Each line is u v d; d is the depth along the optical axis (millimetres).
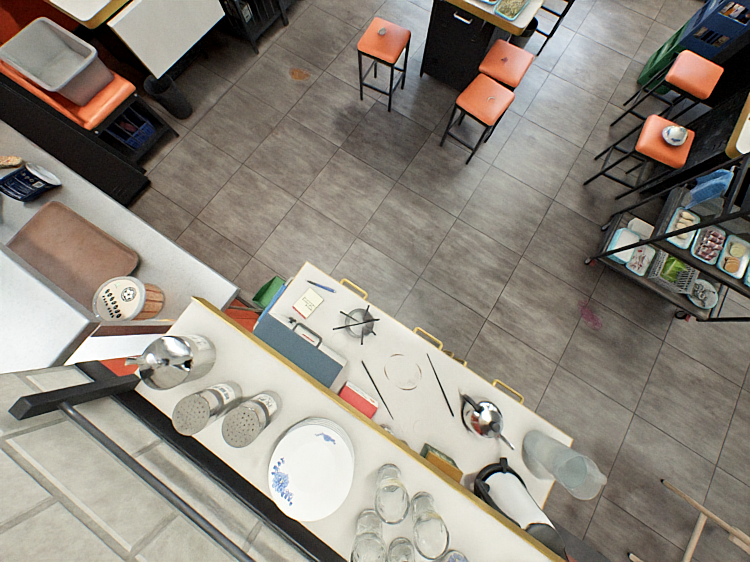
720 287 1673
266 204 1936
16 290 464
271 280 1788
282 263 1841
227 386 455
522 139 2080
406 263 1851
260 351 499
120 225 855
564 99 2167
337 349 905
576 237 1908
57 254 828
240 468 457
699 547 1509
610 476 1581
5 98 1175
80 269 819
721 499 1562
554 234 1911
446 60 1959
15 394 366
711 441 1629
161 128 1921
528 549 436
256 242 1872
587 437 1626
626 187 1999
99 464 351
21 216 858
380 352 904
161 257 834
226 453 461
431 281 1826
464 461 835
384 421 858
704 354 1741
